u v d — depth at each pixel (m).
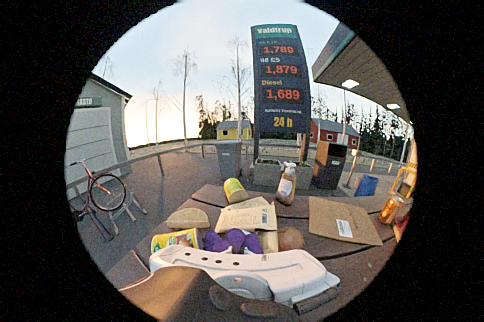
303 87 1.442
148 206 1.072
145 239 0.152
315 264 0.052
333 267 0.084
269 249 0.136
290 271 0.055
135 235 0.562
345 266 0.070
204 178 2.161
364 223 0.138
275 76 1.528
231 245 0.148
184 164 3.308
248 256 0.093
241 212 0.236
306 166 1.585
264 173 1.738
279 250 0.140
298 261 0.067
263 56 1.384
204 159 3.987
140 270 0.071
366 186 0.699
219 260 0.079
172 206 1.180
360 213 0.182
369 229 0.108
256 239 0.154
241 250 0.124
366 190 0.690
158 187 1.651
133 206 0.972
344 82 1.274
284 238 0.150
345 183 1.569
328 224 0.198
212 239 0.196
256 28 1.002
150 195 1.347
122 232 0.502
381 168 2.201
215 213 0.300
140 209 0.964
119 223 0.584
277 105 1.763
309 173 1.487
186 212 0.259
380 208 0.144
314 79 1.824
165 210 1.076
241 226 0.197
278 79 1.538
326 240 0.157
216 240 0.193
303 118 1.690
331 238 0.156
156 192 1.468
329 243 0.145
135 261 0.083
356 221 0.160
